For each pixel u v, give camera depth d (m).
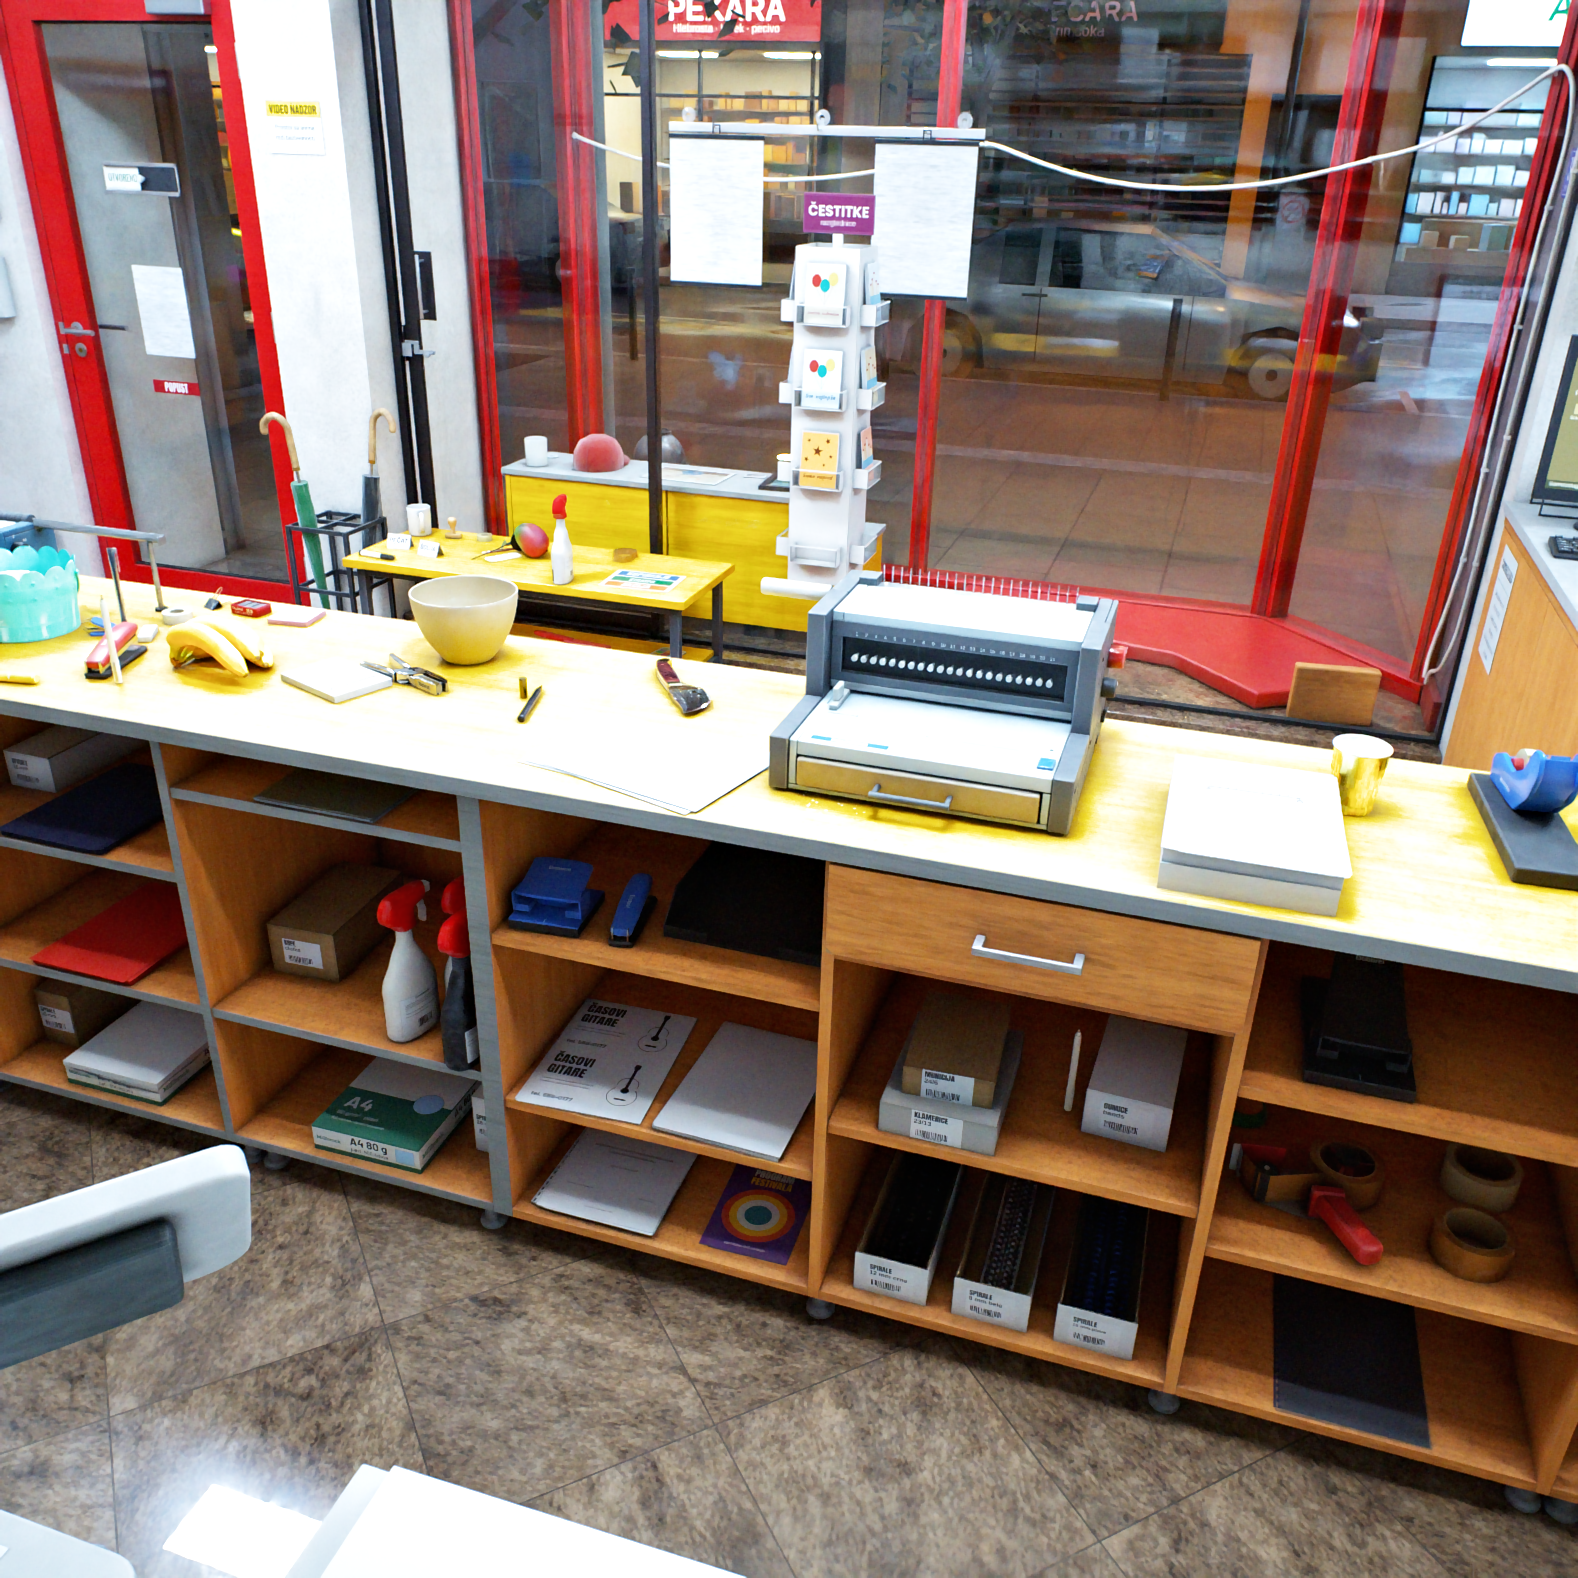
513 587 2.352
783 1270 2.179
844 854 1.774
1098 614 1.984
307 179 4.349
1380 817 1.881
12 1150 2.519
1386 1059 1.754
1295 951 2.060
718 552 4.747
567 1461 1.958
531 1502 1.898
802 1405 2.055
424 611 2.249
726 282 4.197
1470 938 1.595
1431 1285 1.825
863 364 3.733
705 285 4.218
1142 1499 1.926
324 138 4.275
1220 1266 2.211
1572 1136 1.686
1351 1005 1.797
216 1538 1.839
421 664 2.326
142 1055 2.553
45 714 2.126
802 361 3.745
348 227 4.372
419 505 4.709
